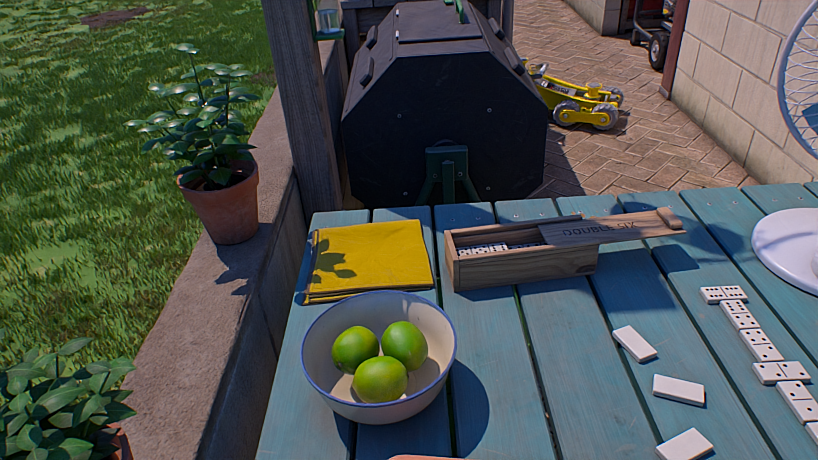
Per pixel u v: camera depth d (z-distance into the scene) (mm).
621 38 4052
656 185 2358
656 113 2954
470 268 722
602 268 764
